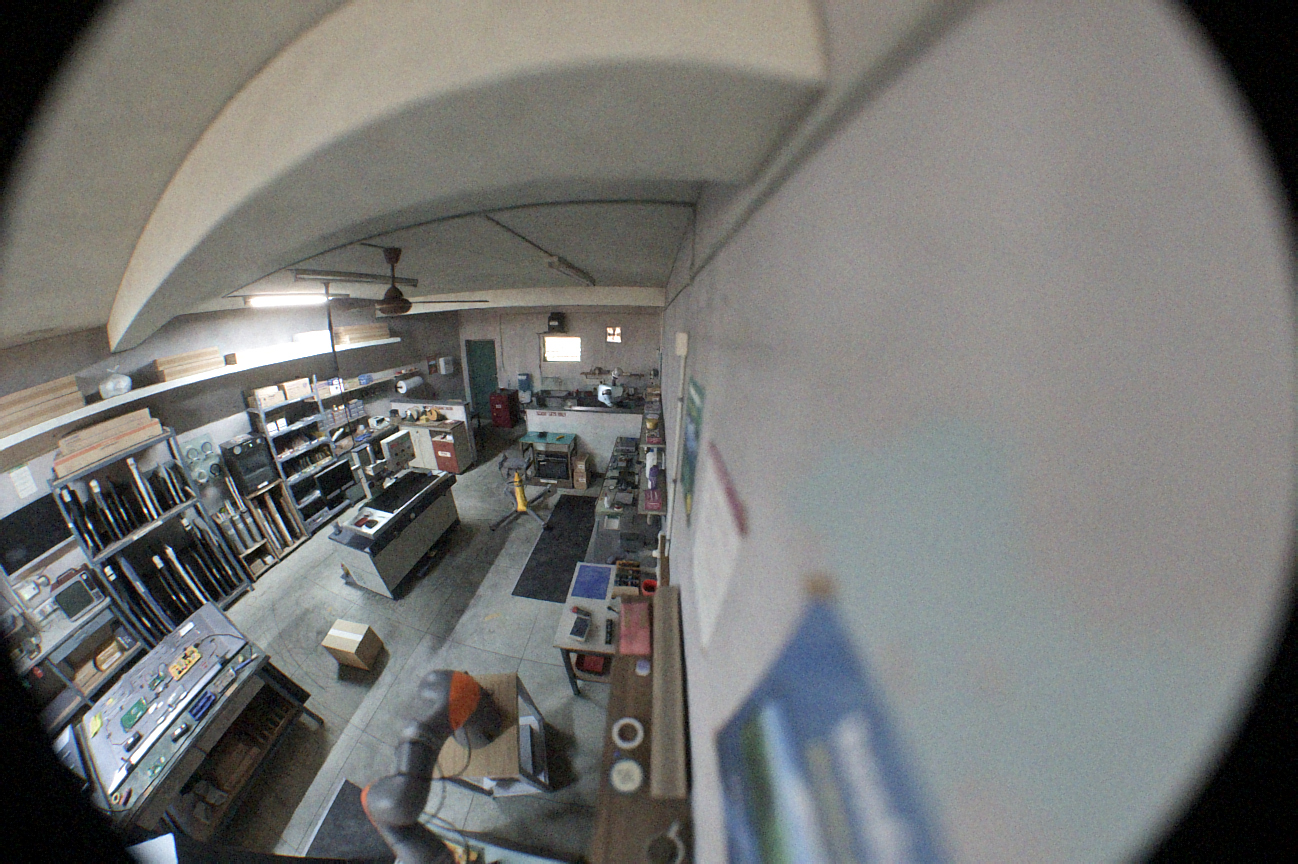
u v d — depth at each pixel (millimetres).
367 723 914
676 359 1647
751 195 333
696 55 141
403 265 1633
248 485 1596
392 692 1187
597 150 287
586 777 984
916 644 90
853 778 81
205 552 1002
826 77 138
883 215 130
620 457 3438
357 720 900
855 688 117
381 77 134
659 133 251
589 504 3759
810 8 111
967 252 81
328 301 813
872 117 114
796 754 140
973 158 62
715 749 315
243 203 164
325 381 2751
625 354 6145
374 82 135
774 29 125
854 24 88
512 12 122
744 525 374
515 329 6042
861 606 137
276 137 136
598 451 4306
